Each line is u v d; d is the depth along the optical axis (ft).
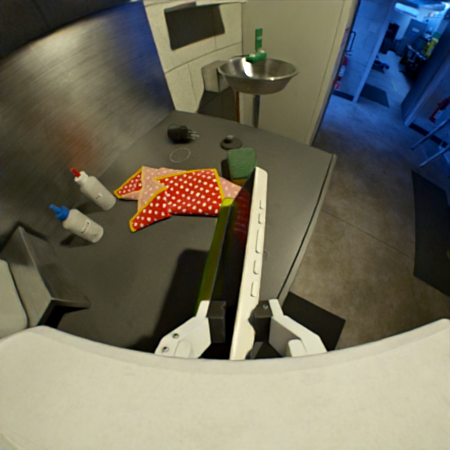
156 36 1.142
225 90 2.513
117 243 1.101
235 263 0.383
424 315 2.835
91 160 1.287
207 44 1.666
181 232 1.101
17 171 0.773
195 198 1.156
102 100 1.098
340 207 4.387
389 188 4.570
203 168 1.339
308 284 3.594
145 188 1.265
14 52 0.427
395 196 4.420
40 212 1.038
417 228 3.854
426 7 9.843
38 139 0.820
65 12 0.515
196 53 1.632
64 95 0.829
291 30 1.667
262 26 1.781
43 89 0.688
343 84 6.805
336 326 3.111
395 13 13.855
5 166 0.688
